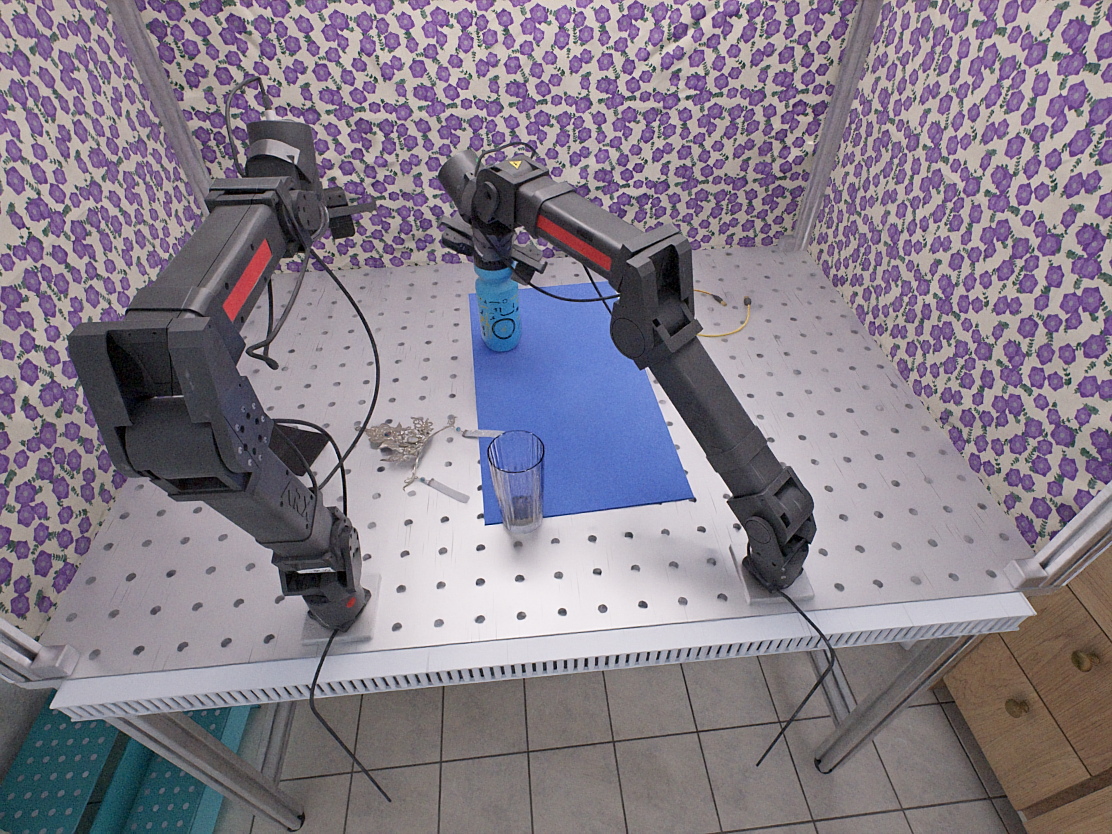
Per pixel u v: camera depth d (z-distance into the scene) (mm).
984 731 1278
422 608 738
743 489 679
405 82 1058
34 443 727
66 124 818
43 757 1154
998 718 1236
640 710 1460
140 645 708
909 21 952
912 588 750
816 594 746
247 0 956
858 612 731
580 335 1122
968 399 883
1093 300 680
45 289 761
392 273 1297
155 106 1023
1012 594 746
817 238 1291
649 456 906
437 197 1209
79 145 840
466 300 1215
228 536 816
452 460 909
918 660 978
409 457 914
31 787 1118
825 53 1087
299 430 953
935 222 926
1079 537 686
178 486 445
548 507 840
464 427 959
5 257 705
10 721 1189
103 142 890
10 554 683
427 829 1292
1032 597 1127
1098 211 666
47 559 734
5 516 680
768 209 1294
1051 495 753
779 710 1457
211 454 413
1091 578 1004
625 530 816
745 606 735
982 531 809
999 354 819
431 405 996
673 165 1207
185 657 697
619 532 814
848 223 1167
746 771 1364
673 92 1110
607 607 736
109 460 855
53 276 776
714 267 1302
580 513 837
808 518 711
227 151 1112
